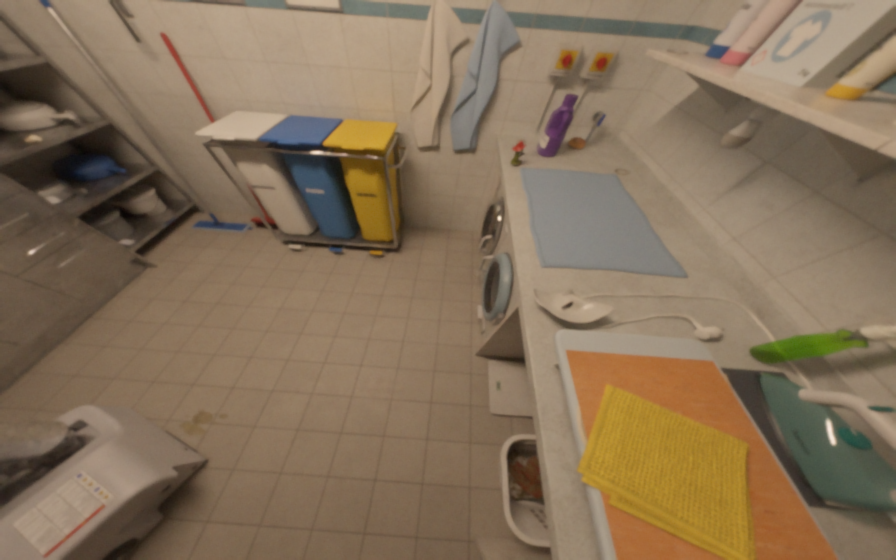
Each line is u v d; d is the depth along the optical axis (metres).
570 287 0.755
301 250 2.012
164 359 1.410
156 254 1.910
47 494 0.789
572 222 0.962
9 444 0.818
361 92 1.360
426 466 1.157
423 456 1.180
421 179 1.827
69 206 1.491
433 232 2.236
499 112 1.402
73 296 1.423
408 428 1.251
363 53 1.213
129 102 1.486
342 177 1.607
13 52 1.304
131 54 1.278
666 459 0.402
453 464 1.166
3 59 1.200
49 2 1.128
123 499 0.792
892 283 0.524
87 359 1.389
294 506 1.049
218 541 0.975
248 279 1.799
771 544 0.352
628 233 0.935
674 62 0.760
